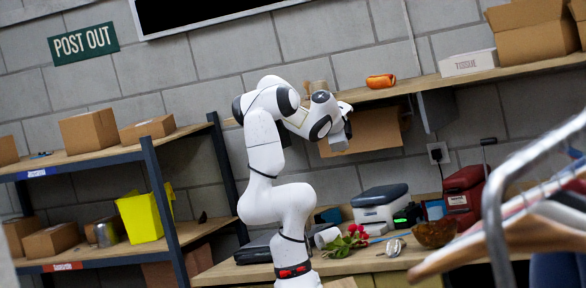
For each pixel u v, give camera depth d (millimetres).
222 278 4465
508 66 4118
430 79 4343
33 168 5148
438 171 4645
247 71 5019
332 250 4320
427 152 4652
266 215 3786
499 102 4438
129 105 5414
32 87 5714
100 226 5203
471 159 4556
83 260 5118
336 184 4915
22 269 5338
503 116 4443
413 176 4710
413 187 4722
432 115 4364
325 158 4913
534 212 1667
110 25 5355
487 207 1510
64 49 5539
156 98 5319
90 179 5655
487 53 4179
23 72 5722
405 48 4592
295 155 4989
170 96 5273
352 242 4359
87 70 5500
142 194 5504
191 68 5173
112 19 5343
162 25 5129
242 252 4592
